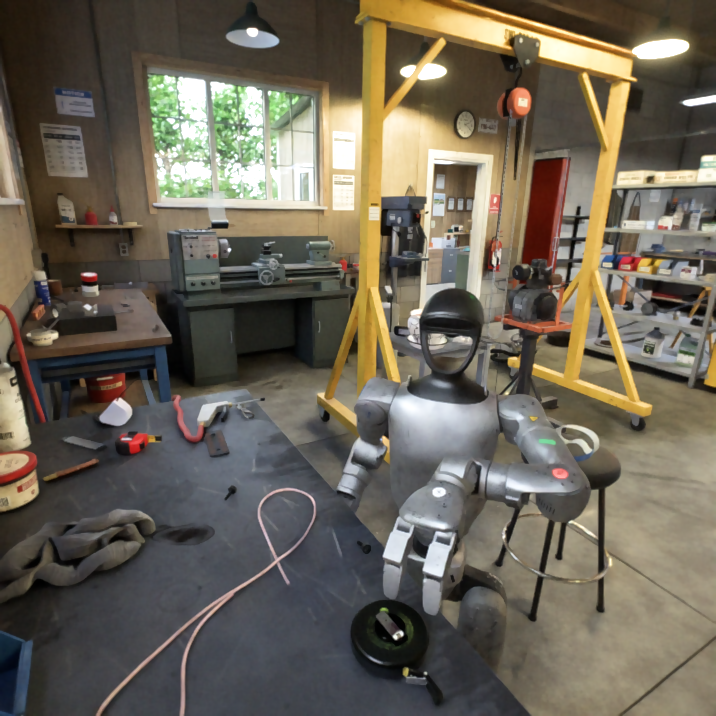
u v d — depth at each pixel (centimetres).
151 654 60.4
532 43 256.6
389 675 57.2
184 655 59.8
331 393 317.7
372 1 213.3
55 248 374.9
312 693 55.8
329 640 62.7
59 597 68.9
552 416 348.4
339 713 53.7
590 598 184.3
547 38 266.9
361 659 58.5
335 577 73.5
